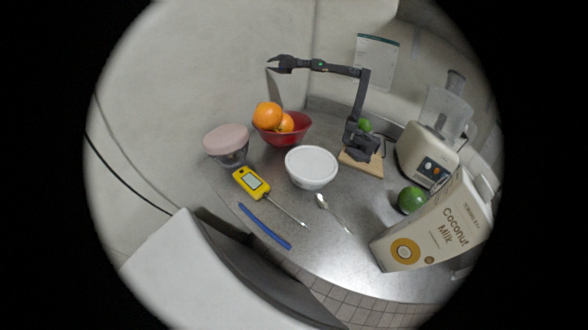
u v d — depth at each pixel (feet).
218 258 0.505
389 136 1.639
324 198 0.753
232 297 0.312
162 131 0.562
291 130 1.143
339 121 1.906
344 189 0.838
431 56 0.537
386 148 1.365
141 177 0.452
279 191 0.804
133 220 0.337
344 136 1.089
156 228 0.586
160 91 0.425
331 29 1.215
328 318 0.355
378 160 1.077
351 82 1.650
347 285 0.340
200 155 0.977
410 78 0.996
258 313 0.262
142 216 0.444
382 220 0.620
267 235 0.565
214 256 0.497
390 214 0.647
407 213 0.573
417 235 0.235
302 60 0.832
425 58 0.634
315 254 0.493
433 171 0.640
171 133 0.641
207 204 1.236
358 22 0.910
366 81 0.694
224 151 0.735
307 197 0.779
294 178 0.778
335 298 1.502
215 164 0.953
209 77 0.722
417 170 0.773
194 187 1.009
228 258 0.635
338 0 0.746
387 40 0.863
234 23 0.553
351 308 1.175
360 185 0.869
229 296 0.312
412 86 1.040
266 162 1.021
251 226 0.594
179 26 0.239
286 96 1.753
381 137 1.619
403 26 0.537
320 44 1.498
